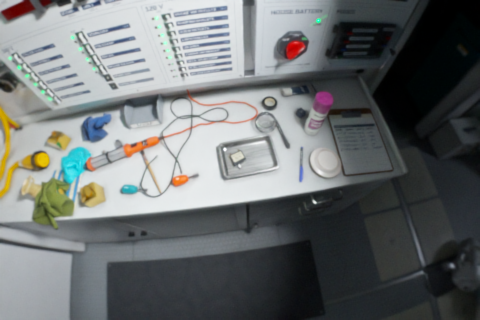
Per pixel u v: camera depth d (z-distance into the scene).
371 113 0.945
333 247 1.471
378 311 1.247
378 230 1.507
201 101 0.990
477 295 1.121
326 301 1.304
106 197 0.786
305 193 0.804
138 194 0.793
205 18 0.578
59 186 0.766
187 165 0.845
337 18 0.620
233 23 0.605
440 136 1.711
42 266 1.075
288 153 0.862
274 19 0.609
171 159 0.858
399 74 2.268
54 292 1.107
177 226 1.149
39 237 1.059
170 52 0.660
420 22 2.208
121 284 1.358
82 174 0.831
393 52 0.665
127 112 0.907
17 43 0.493
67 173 0.772
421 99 1.866
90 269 1.399
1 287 0.763
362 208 1.590
